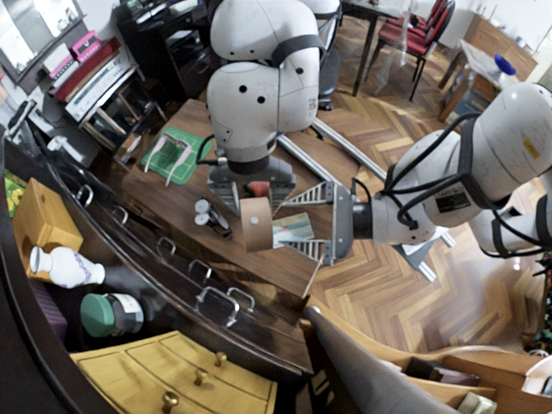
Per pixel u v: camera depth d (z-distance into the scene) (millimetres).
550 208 120
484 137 127
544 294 729
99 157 1302
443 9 866
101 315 146
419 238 276
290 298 1009
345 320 964
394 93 1546
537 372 246
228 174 295
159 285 253
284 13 162
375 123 1405
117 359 95
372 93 1530
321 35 333
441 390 399
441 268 1038
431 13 1285
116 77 826
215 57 1418
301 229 556
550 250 124
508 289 945
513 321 850
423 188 208
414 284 1015
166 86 1372
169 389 101
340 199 342
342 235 322
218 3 160
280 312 624
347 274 1048
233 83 179
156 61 1117
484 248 268
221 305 353
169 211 576
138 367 104
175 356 153
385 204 293
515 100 87
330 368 443
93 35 584
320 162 628
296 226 558
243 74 180
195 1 926
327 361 495
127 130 1132
